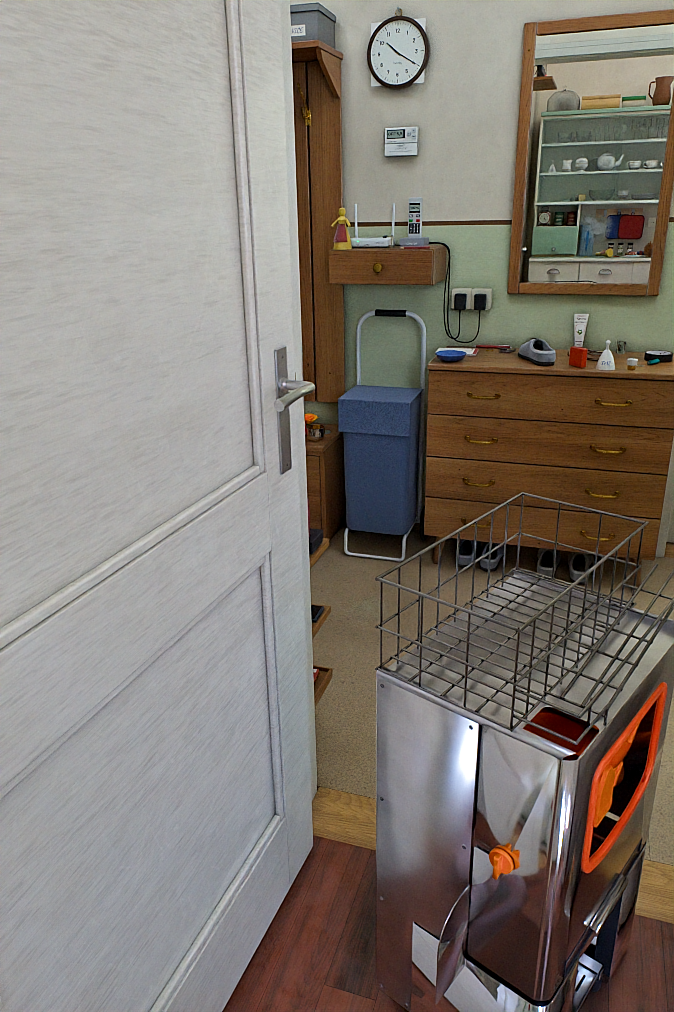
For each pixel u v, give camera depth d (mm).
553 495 2666
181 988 1177
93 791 933
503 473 2695
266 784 1427
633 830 1227
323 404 3217
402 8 2599
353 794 1823
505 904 1048
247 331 1136
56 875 887
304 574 1584
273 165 1121
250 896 1381
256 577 1278
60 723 834
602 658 1117
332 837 1699
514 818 989
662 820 1728
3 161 691
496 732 966
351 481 2946
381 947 1279
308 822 1619
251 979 1393
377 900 1247
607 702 1019
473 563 1226
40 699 800
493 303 2850
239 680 1267
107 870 982
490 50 2561
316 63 2718
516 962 1068
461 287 2866
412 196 2805
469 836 1058
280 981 1389
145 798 1044
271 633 1332
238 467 1172
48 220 749
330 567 2965
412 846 1147
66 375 799
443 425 2701
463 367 2594
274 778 1449
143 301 904
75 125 767
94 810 940
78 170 779
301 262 2995
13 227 710
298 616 1426
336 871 1614
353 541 3189
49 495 798
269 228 1134
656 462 2515
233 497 1135
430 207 2799
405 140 2723
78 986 955
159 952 1133
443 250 2781
